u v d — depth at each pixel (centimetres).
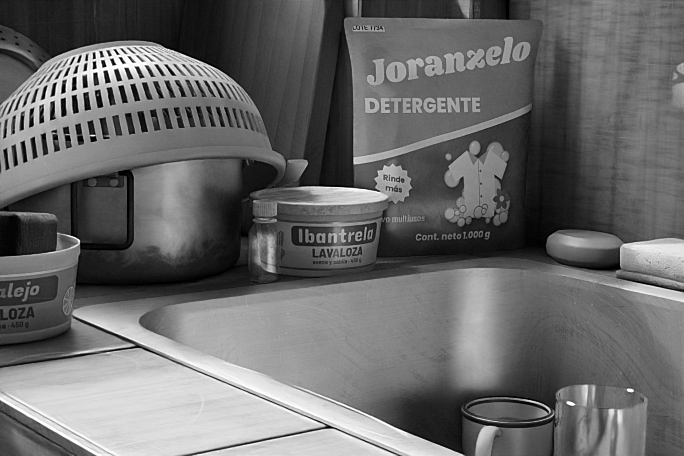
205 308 100.1
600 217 121.5
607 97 119.7
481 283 114.8
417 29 120.7
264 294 103.1
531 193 128.2
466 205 120.8
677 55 113.3
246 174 120.6
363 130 118.5
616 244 115.3
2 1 134.2
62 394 75.6
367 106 118.1
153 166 103.8
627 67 117.7
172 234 105.4
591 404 109.6
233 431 69.3
